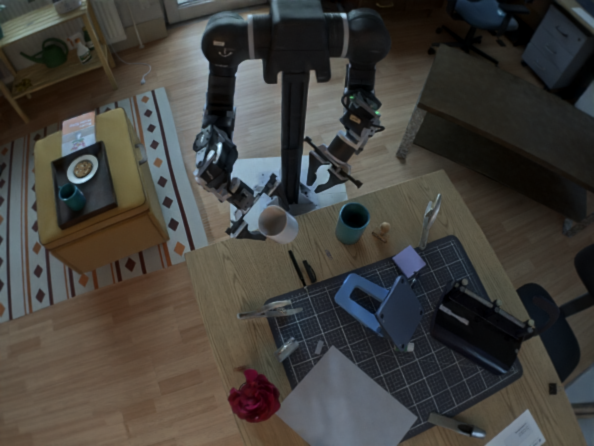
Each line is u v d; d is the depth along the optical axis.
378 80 2.335
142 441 1.369
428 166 2.030
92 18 1.964
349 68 0.800
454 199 1.064
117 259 1.645
